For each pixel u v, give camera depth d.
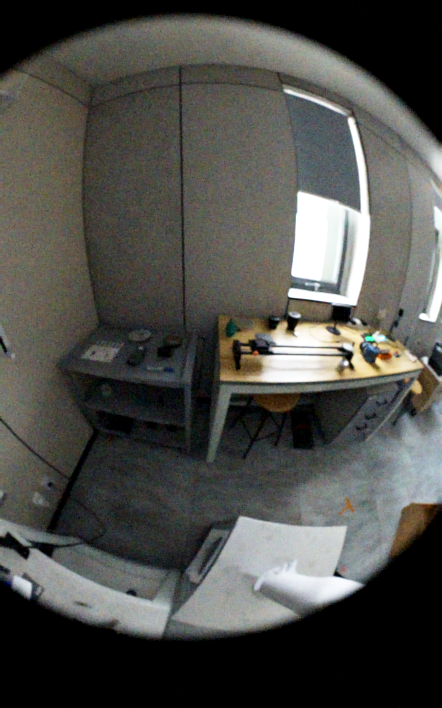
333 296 1.116
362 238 0.811
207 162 0.765
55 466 0.736
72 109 0.415
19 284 0.614
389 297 0.875
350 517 0.386
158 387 1.168
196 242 1.014
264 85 0.344
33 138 0.339
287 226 0.874
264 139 0.621
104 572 0.229
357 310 1.006
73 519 0.581
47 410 0.790
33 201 0.559
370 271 0.847
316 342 0.874
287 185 0.749
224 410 0.772
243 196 0.839
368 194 0.593
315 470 0.870
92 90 0.404
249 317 1.170
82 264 1.093
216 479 0.974
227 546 0.233
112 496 0.820
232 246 0.994
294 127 0.549
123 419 1.170
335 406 1.056
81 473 0.931
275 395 0.937
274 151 0.652
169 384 0.764
